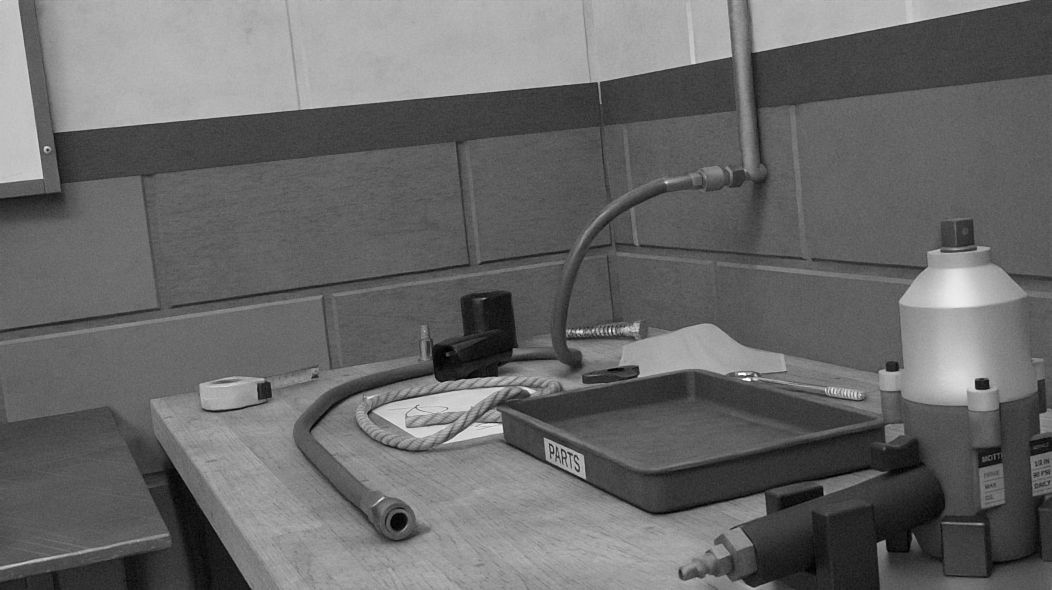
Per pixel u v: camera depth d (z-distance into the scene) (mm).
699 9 1545
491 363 1505
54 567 975
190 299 1638
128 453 1313
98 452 1334
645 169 1731
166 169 1618
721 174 1429
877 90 1255
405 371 1556
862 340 1333
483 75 1758
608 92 1802
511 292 1792
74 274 1587
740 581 732
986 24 1107
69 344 1590
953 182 1173
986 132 1125
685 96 1604
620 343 1661
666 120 1658
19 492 1193
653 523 896
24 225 1563
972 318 697
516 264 1796
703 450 1058
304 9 1667
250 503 1065
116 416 1615
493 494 1013
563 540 880
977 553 696
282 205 1672
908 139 1223
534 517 940
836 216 1346
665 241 1705
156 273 1625
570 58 1802
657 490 908
